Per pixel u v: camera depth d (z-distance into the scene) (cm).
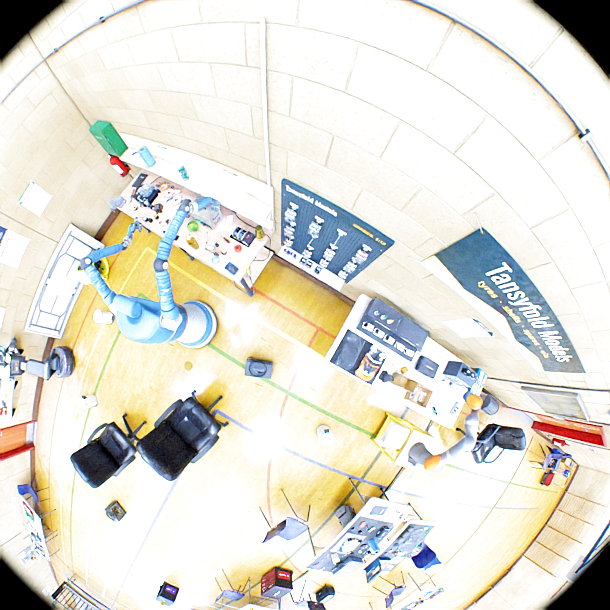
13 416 149.4
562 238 45.7
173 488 234.4
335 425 267.4
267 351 273.5
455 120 44.4
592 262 37.7
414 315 207.2
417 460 182.6
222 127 102.0
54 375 214.0
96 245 256.8
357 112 62.8
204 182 164.8
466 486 264.5
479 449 221.6
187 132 116.6
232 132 103.4
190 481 239.5
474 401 153.5
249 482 247.4
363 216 122.6
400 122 57.9
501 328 125.1
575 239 40.3
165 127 117.3
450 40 20.4
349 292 256.0
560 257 52.0
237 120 92.4
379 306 199.3
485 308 121.2
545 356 106.1
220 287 279.0
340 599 207.7
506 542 237.9
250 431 258.2
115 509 203.6
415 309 194.1
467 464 270.7
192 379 261.1
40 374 168.1
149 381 255.0
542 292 73.8
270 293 283.0
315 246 189.6
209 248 195.7
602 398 65.4
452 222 85.7
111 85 73.5
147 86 75.9
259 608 139.8
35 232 146.8
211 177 163.2
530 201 47.8
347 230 141.1
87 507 198.6
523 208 52.5
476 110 36.4
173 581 187.2
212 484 242.1
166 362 260.7
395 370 208.0
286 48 44.7
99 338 254.4
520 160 39.2
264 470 251.9
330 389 273.2
